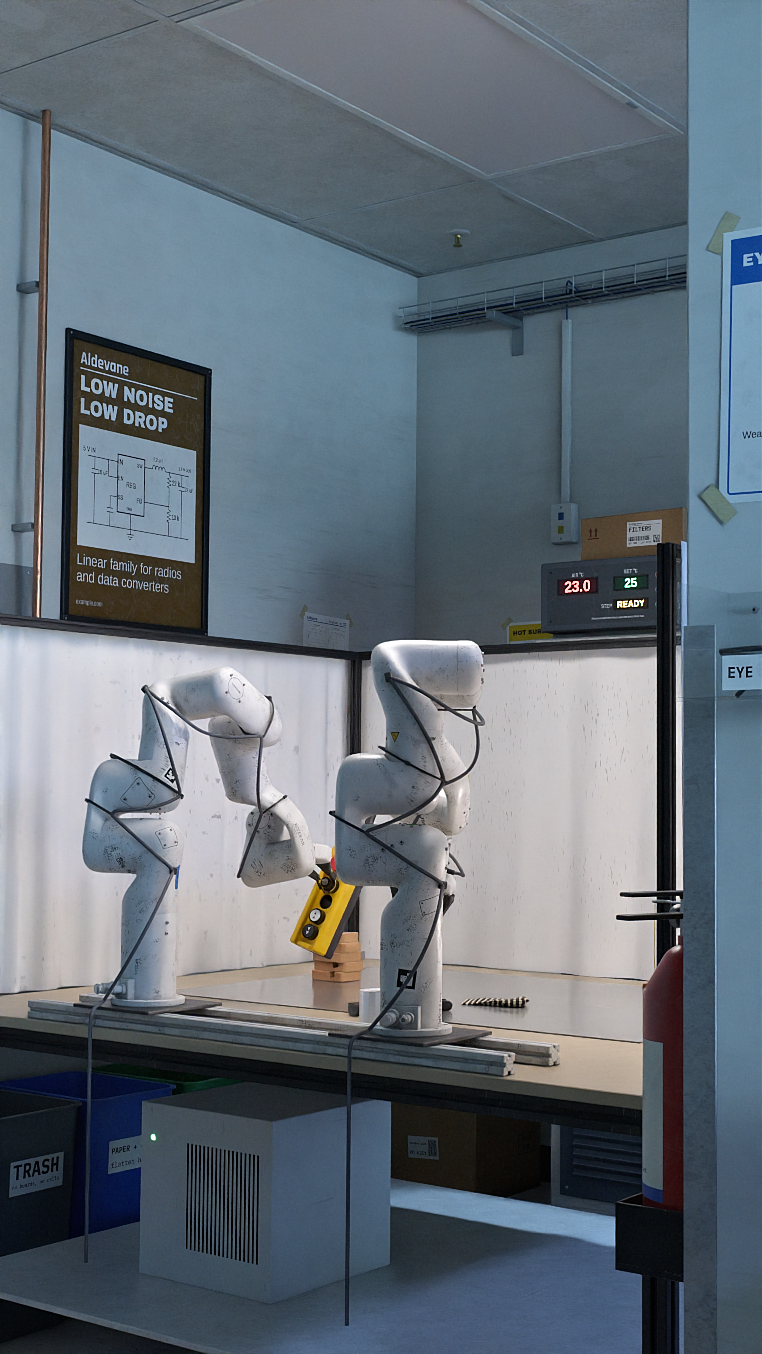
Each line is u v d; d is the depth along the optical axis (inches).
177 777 121.83
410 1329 118.46
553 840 159.18
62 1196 149.33
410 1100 103.91
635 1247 76.34
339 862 107.58
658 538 170.21
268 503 199.48
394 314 219.81
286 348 202.76
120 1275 130.98
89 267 178.16
